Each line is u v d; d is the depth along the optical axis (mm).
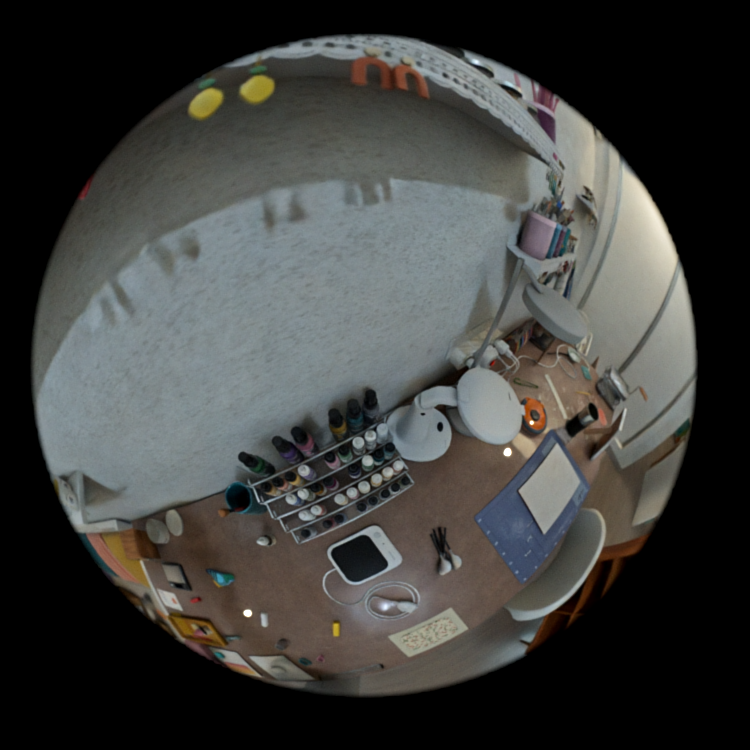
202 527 367
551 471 433
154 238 95
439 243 284
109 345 110
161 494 318
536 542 307
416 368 542
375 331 356
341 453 375
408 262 284
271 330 247
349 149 132
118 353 124
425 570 332
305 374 337
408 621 227
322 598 284
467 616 204
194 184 87
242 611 205
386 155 150
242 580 285
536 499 391
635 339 587
